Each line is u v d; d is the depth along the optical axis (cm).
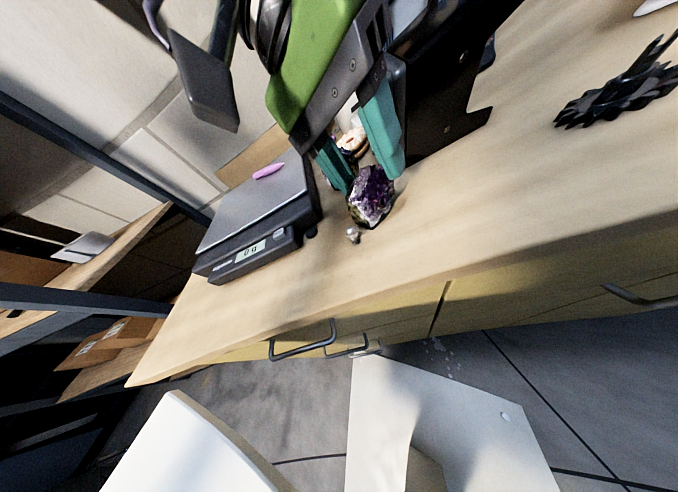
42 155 58.2
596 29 20.7
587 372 63.8
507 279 23.0
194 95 9.6
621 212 12.4
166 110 51.4
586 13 22.4
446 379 72.9
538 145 16.9
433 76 17.4
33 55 45.8
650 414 58.4
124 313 46.6
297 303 20.5
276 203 28.5
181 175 63.4
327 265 21.4
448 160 20.9
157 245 87.3
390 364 83.1
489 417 65.2
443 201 18.2
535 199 14.6
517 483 59.1
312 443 85.1
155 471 16.6
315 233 25.8
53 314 42.1
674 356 61.3
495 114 21.1
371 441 74.8
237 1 10.7
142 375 27.7
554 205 13.9
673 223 13.2
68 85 48.4
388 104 13.9
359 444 76.1
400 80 17.3
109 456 121.8
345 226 23.8
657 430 57.3
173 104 50.6
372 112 13.3
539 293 30.6
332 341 24.8
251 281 28.0
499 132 19.6
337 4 9.9
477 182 17.6
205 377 140.0
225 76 10.0
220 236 32.6
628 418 58.8
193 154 59.0
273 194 31.3
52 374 147.8
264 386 111.0
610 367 63.1
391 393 78.2
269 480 12.3
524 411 64.1
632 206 12.3
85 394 105.3
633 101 15.1
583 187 13.8
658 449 56.3
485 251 14.0
